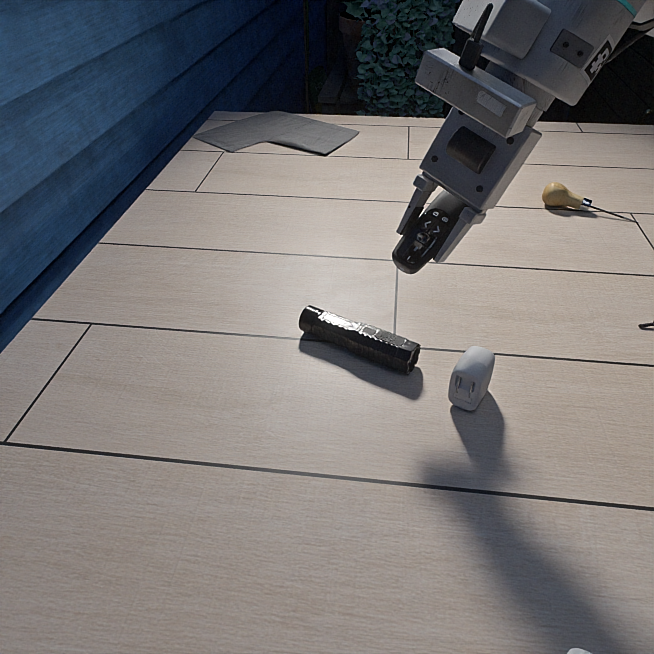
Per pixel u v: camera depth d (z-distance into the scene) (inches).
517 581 16.22
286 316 26.31
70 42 33.79
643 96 93.37
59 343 24.90
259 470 19.39
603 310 26.46
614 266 29.48
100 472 19.38
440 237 20.89
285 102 95.38
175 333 25.38
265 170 39.86
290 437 20.54
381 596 15.92
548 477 19.05
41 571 16.59
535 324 25.67
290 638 15.05
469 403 21.10
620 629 15.16
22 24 29.83
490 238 31.93
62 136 33.75
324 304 27.04
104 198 38.98
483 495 18.51
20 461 19.78
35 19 30.83
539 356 23.93
